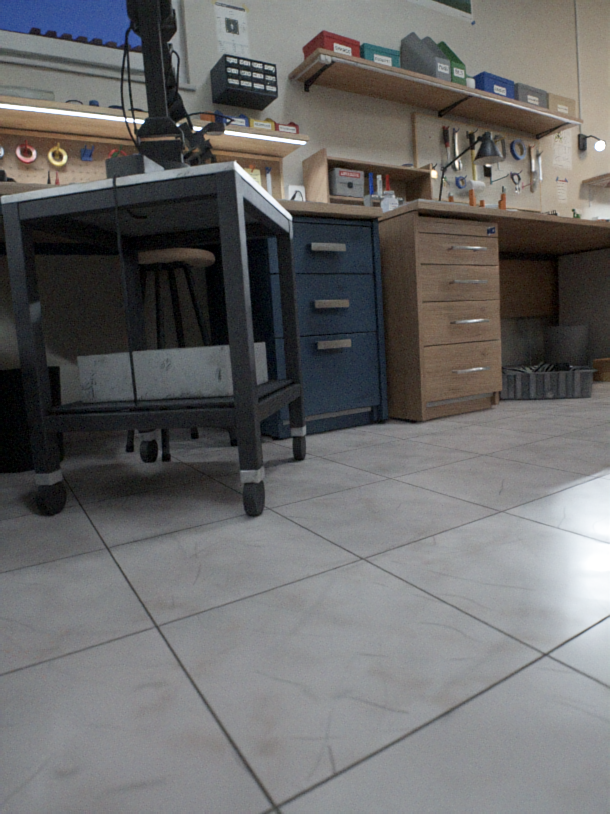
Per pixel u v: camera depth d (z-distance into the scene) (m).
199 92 2.084
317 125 2.369
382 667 0.527
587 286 3.002
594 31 3.377
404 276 1.822
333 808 0.368
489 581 0.689
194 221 1.297
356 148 2.485
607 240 2.671
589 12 3.338
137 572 0.790
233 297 0.953
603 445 1.367
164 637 0.608
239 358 0.967
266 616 0.642
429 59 2.409
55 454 1.092
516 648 0.541
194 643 0.592
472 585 0.682
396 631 0.590
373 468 1.303
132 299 1.454
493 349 2.007
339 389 1.792
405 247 1.799
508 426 1.707
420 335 1.802
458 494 1.057
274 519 0.986
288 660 0.550
